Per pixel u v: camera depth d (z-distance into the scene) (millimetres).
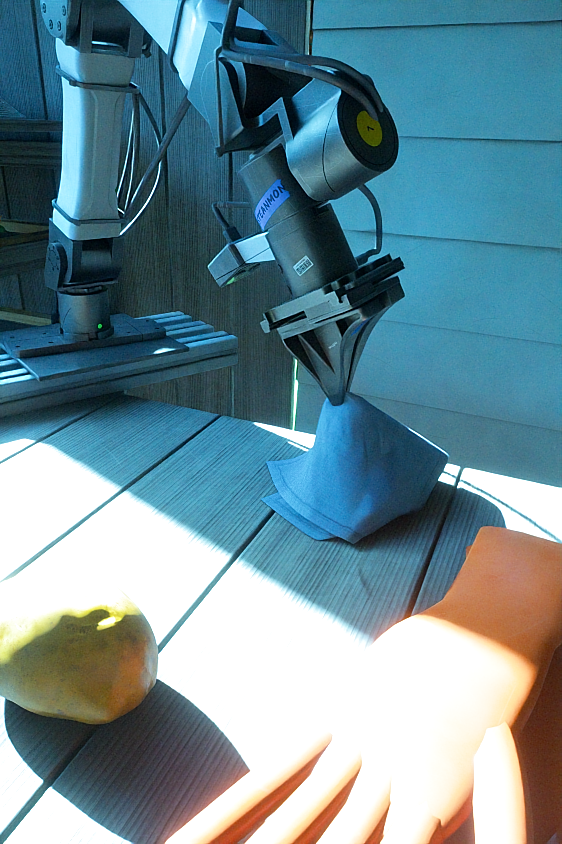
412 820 271
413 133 990
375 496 525
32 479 595
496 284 1028
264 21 1041
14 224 1319
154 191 792
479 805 273
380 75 980
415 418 1180
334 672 393
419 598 457
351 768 296
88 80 615
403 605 450
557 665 377
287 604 448
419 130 985
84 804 313
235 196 1181
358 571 483
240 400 1355
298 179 435
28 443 661
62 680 325
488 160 965
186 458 640
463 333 1083
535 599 382
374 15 950
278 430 704
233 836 280
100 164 677
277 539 518
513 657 342
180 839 277
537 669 339
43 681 326
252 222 1187
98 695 327
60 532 520
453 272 1049
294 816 279
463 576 419
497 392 1095
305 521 541
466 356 1095
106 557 491
